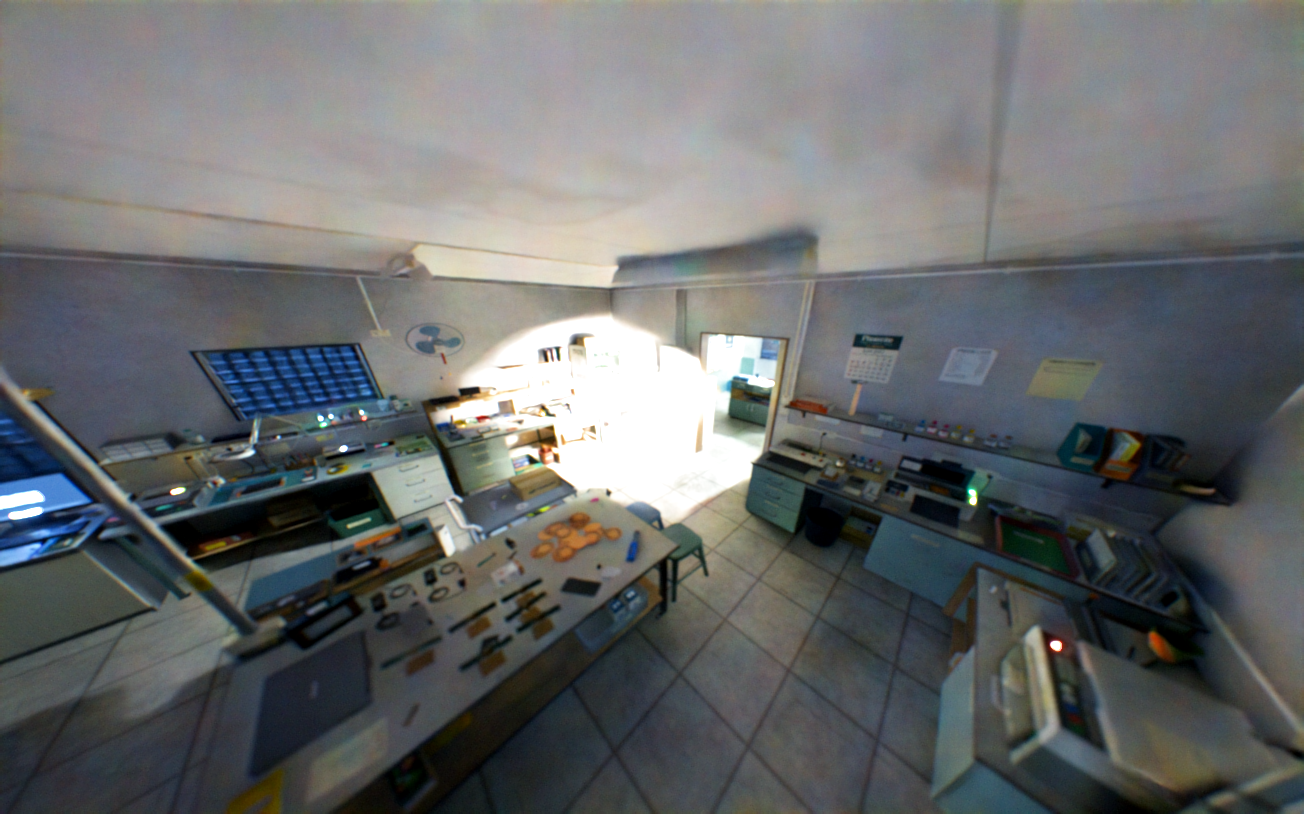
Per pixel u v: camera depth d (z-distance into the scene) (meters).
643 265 1.803
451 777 1.091
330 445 2.621
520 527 1.750
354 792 0.788
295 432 2.322
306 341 2.346
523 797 1.155
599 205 0.852
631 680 1.523
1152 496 1.596
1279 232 1.041
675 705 1.429
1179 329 1.396
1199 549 1.374
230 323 2.081
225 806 0.764
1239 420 1.367
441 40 0.332
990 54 0.341
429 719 0.930
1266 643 1.030
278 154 0.586
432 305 2.815
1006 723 0.997
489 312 3.160
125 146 0.563
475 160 0.601
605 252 1.552
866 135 0.500
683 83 0.390
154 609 1.820
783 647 1.681
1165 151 0.538
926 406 2.131
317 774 0.818
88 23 0.317
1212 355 1.362
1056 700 0.879
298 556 2.252
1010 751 0.948
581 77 0.382
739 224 1.022
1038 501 1.896
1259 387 1.313
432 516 2.701
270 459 2.402
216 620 1.789
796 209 0.866
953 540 1.704
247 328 2.136
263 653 1.098
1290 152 0.536
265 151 0.575
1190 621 1.232
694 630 1.765
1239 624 1.122
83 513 1.745
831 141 0.519
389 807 1.024
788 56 0.347
